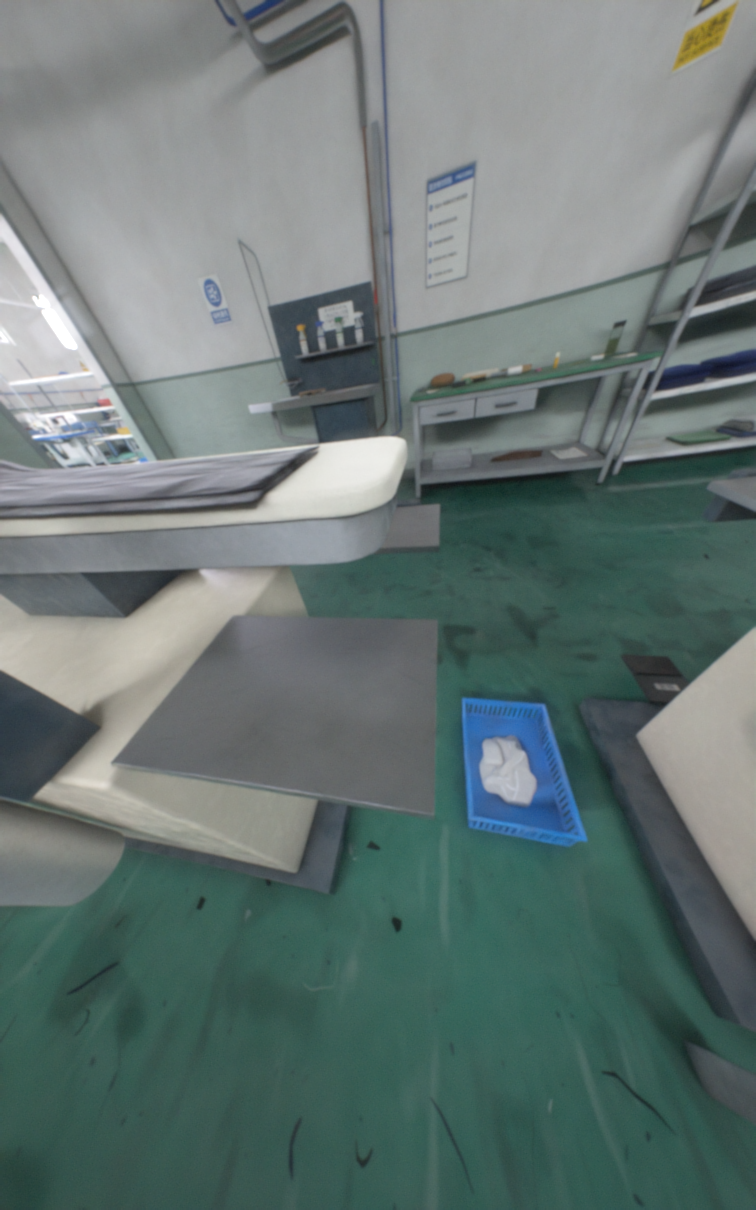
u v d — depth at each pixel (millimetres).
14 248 2471
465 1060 561
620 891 686
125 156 2245
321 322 2450
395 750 274
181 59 1990
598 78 1798
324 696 332
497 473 2488
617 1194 489
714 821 643
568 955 629
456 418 2281
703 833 668
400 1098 546
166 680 406
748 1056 550
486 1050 566
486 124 1906
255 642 419
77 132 2239
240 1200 519
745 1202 486
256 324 2650
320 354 2640
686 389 2147
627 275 2157
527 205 2041
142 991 678
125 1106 590
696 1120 518
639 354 1967
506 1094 538
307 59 1899
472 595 1568
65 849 525
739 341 2288
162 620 521
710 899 629
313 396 2453
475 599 1539
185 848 809
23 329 7239
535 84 1826
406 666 349
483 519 2253
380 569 1901
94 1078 616
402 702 312
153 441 3361
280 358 2774
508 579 1632
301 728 305
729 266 2096
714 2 1689
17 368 7100
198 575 636
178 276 2556
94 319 2856
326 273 2375
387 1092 551
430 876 740
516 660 1206
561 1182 495
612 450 2255
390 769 262
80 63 2087
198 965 689
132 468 485
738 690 591
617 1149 507
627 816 769
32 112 2242
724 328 2257
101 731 355
